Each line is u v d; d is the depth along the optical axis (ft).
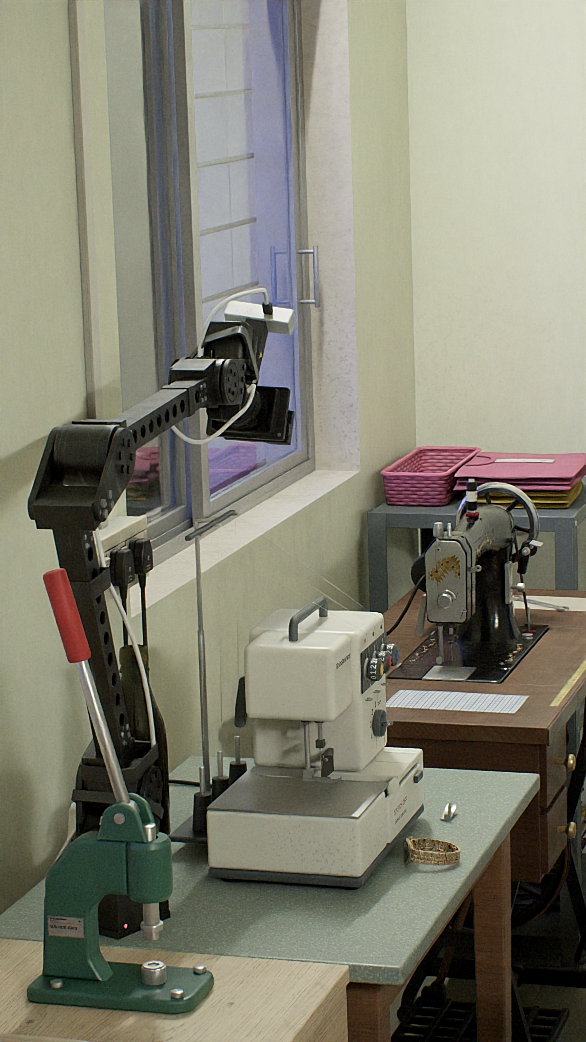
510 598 13.787
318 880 9.946
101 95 11.270
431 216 16.450
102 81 11.278
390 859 10.318
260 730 10.544
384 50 15.775
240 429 10.976
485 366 16.533
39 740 10.769
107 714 9.491
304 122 15.161
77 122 10.957
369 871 10.011
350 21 15.034
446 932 13.066
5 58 10.263
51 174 10.747
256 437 11.019
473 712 12.376
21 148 10.438
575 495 15.559
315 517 14.588
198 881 10.129
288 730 10.508
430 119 16.334
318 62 15.075
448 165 16.356
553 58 16.035
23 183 10.466
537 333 16.393
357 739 10.431
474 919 11.380
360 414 15.447
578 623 14.128
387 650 10.630
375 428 15.784
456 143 16.314
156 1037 8.483
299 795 10.151
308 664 10.138
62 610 8.637
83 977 8.860
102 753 8.720
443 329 16.567
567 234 16.218
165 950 9.390
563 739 12.540
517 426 16.546
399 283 16.254
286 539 14.063
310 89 15.120
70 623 8.642
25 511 10.567
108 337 11.421
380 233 15.787
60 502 9.101
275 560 13.879
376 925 9.566
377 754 10.722
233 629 13.215
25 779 10.635
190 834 10.424
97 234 11.264
